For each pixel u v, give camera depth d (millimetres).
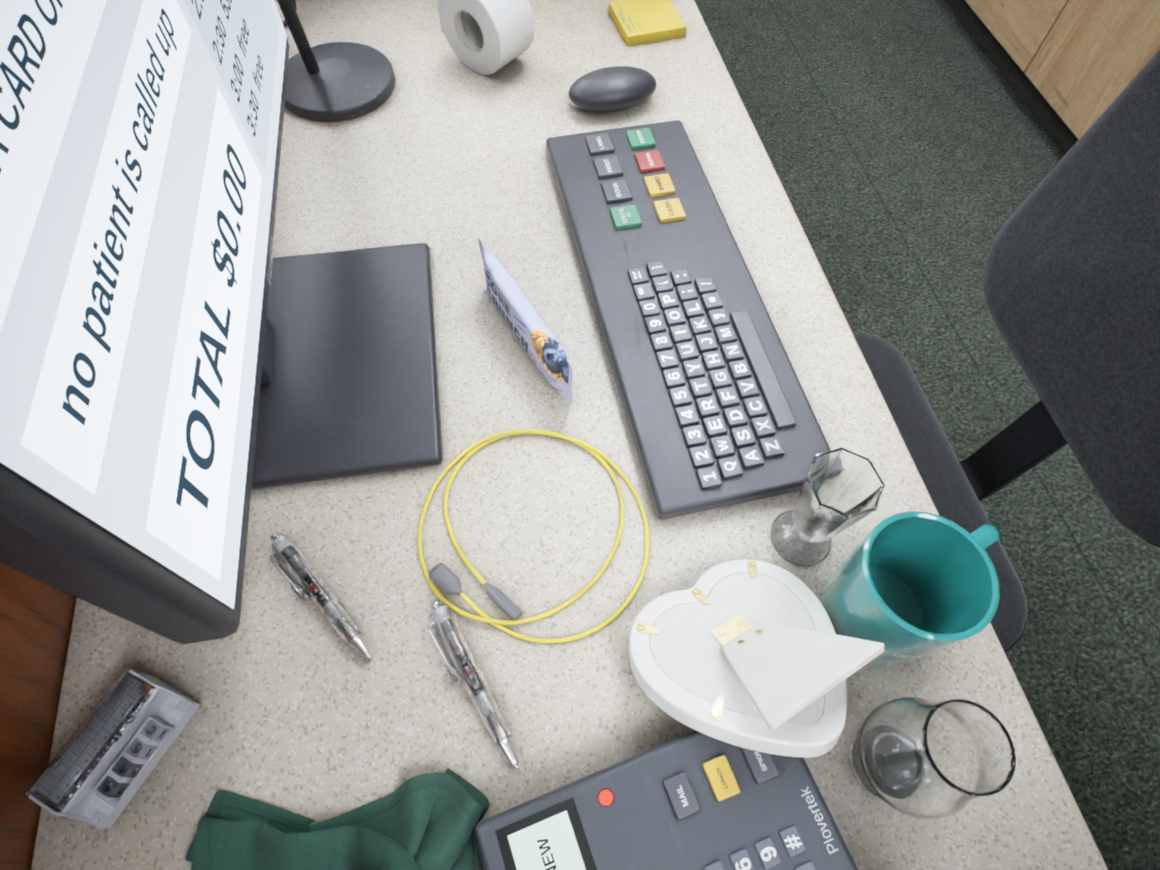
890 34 2155
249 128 484
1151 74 644
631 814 403
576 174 700
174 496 316
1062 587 1290
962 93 2016
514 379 599
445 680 476
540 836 396
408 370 587
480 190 713
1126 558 1320
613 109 761
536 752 455
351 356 594
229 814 433
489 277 600
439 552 521
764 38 2134
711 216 674
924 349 1557
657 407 565
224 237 413
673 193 687
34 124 251
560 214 698
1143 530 686
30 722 440
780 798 408
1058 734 1165
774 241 685
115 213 297
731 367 581
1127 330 672
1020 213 791
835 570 490
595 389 595
